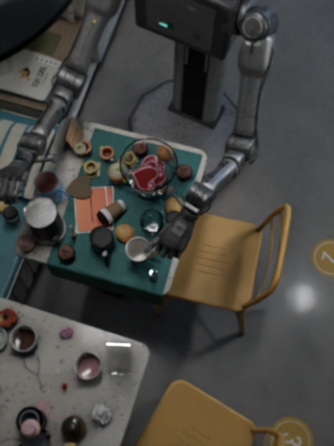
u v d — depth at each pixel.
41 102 2.984
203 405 2.527
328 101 3.515
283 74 3.575
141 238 2.311
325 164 3.382
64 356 2.291
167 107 3.206
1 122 2.862
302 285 3.154
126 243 2.438
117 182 2.487
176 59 2.795
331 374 3.004
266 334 3.069
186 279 2.707
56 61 3.015
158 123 3.175
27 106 2.979
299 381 2.993
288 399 2.965
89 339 2.312
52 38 3.108
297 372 3.007
